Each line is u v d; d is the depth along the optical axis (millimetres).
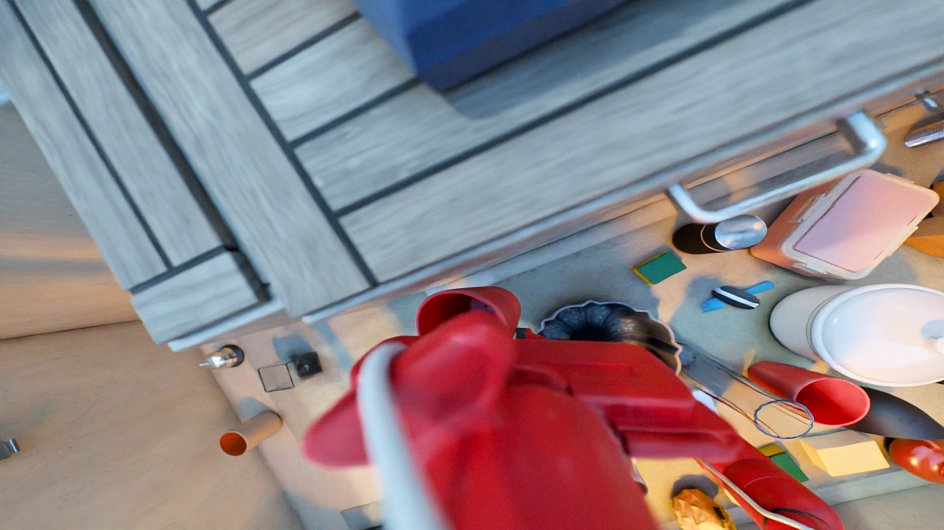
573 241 502
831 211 384
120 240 126
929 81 101
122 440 460
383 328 560
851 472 422
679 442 95
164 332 124
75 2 127
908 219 371
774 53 87
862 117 117
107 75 124
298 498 601
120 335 532
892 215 374
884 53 83
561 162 97
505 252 142
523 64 98
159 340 125
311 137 113
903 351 327
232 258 119
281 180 113
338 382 578
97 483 416
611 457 67
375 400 59
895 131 427
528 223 100
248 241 116
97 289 380
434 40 76
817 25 85
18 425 390
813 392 418
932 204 369
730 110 89
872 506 435
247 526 527
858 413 365
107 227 127
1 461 365
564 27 88
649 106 92
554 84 97
